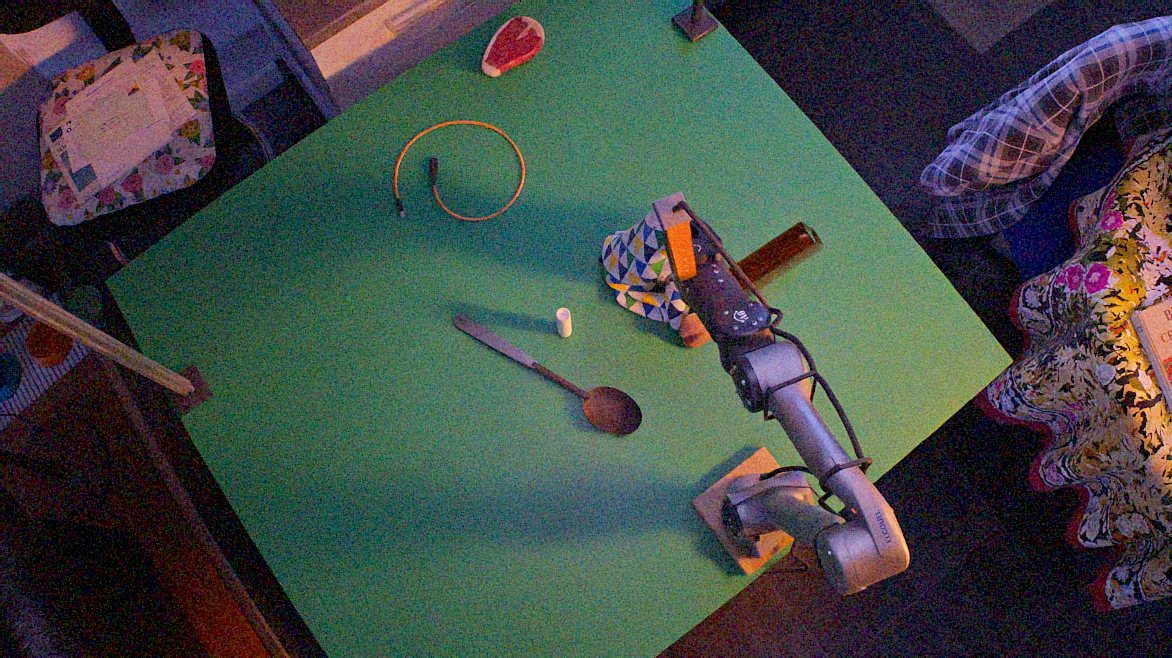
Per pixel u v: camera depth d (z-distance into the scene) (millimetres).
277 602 2037
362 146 1485
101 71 1665
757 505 1178
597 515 1335
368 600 1299
